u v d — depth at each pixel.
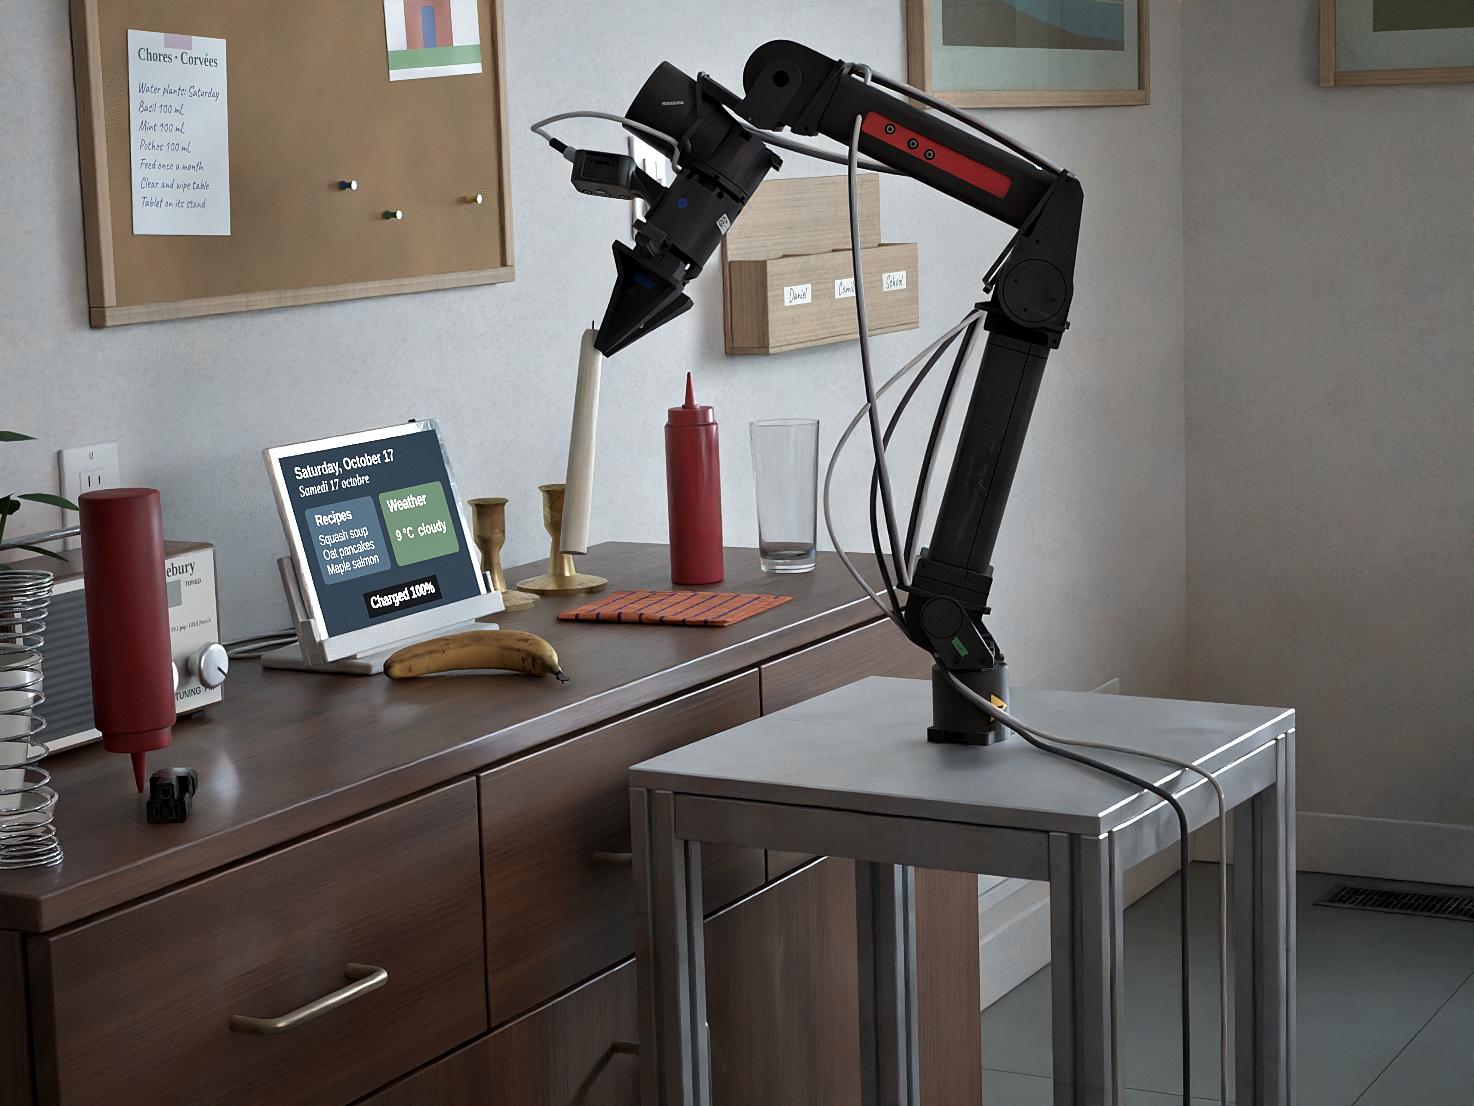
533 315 2.983
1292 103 4.632
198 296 2.479
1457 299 4.552
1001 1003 4.133
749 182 2.215
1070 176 2.186
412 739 2.117
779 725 2.349
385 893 2.021
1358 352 4.639
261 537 2.592
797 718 2.374
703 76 2.203
